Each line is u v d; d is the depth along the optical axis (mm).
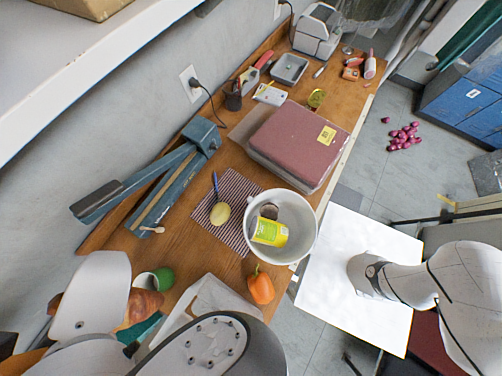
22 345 439
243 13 575
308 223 435
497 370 200
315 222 391
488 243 726
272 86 747
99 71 123
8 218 295
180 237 525
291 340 1138
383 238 623
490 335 207
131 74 370
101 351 110
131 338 394
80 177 384
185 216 548
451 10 524
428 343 739
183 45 445
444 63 851
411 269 373
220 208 497
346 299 555
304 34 750
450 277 282
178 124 587
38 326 462
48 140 298
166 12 142
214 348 90
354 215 654
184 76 497
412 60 1736
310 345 1126
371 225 640
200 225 538
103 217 500
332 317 537
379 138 1714
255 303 463
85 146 361
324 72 779
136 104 418
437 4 588
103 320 142
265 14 689
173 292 472
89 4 109
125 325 219
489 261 250
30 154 284
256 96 701
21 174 285
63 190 364
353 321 532
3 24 128
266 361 85
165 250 512
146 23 133
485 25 667
